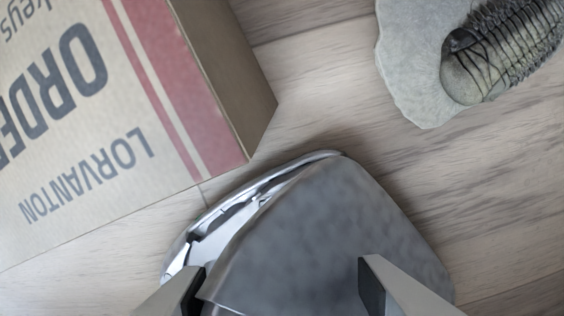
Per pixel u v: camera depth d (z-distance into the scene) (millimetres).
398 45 142
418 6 135
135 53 96
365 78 161
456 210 183
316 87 165
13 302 264
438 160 173
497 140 166
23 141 111
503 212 181
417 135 170
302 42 158
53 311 256
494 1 124
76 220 122
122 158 109
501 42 120
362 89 164
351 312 128
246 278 111
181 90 99
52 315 259
